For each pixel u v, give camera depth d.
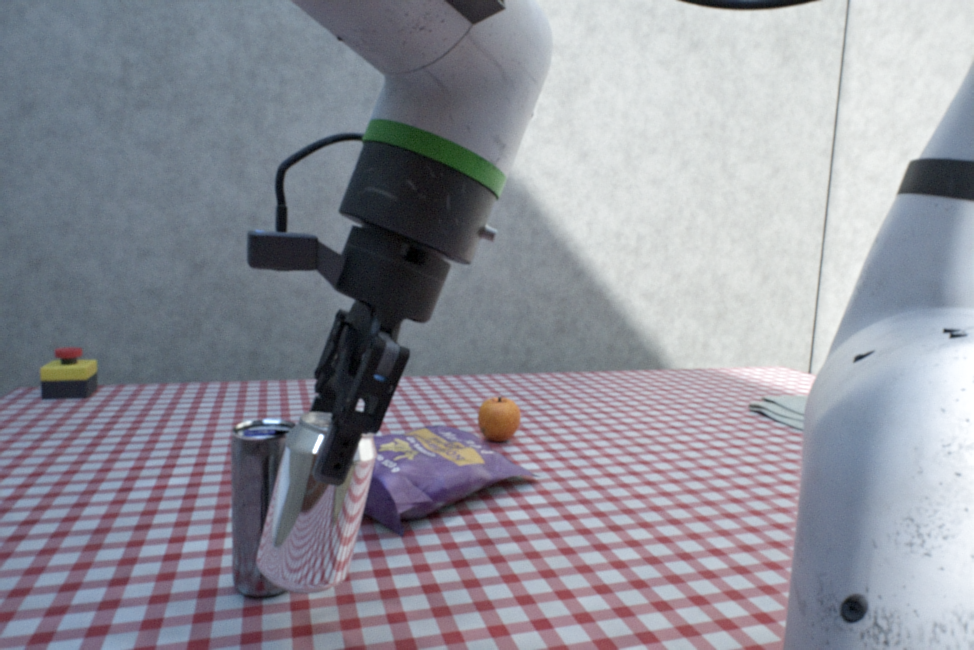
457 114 0.416
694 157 1.762
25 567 0.561
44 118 1.288
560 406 1.176
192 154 1.379
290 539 0.444
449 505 0.708
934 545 0.212
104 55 1.305
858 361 0.295
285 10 1.398
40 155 1.294
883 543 0.225
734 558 0.626
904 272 0.378
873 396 0.241
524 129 0.458
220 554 0.596
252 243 0.413
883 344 0.294
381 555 0.605
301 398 1.164
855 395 0.253
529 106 0.450
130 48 1.318
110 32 1.303
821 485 0.255
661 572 0.594
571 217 1.673
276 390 1.215
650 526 0.690
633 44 1.662
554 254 1.672
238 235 1.429
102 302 1.364
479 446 0.797
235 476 0.515
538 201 1.638
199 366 1.440
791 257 1.910
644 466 0.875
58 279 1.333
